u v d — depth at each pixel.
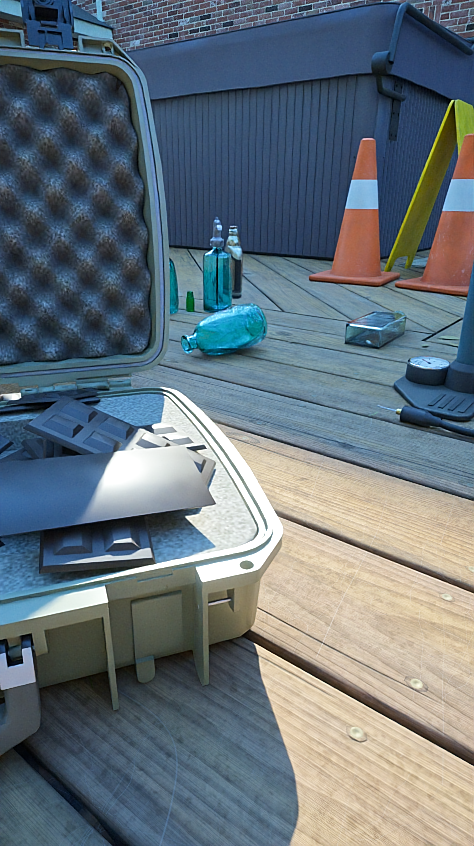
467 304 0.798
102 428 0.402
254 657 0.361
